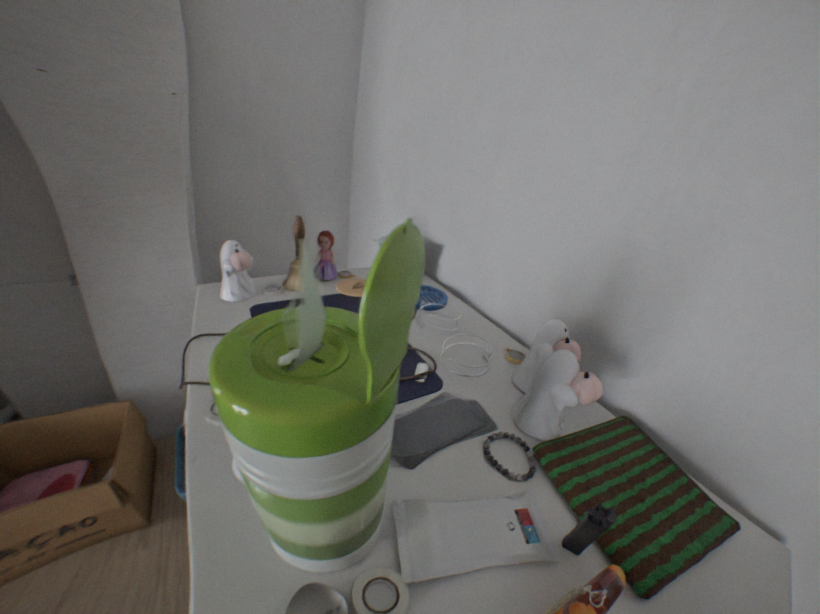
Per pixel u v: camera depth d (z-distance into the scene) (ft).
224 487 0.917
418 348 1.795
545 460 1.141
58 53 2.062
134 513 2.331
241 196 3.644
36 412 3.042
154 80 2.376
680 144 1.054
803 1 0.774
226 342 0.550
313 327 0.580
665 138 1.099
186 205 2.910
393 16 2.685
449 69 2.173
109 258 2.633
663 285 1.238
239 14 2.625
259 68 3.005
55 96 2.082
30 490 2.423
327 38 3.164
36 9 1.989
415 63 2.528
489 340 1.963
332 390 0.483
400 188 3.113
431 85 2.399
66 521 1.978
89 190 2.362
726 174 0.940
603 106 1.295
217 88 2.900
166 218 2.833
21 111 2.035
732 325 1.006
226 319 1.799
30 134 2.080
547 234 1.748
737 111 0.878
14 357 2.826
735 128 0.890
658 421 1.315
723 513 0.915
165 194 2.754
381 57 3.027
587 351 1.635
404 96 2.775
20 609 1.982
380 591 0.725
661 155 1.132
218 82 2.873
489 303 2.268
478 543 0.833
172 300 3.109
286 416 0.430
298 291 2.231
